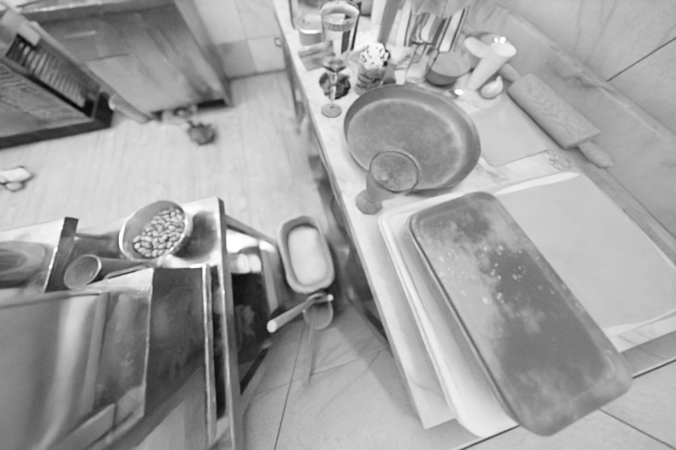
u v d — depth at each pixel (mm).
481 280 222
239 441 312
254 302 684
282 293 992
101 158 1539
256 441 351
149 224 405
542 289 218
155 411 213
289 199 1389
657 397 244
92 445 176
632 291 305
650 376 271
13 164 1520
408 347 305
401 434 289
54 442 158
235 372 351
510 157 442
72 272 325
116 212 1355
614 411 242
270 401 452
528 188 378
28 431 145
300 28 577
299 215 855
